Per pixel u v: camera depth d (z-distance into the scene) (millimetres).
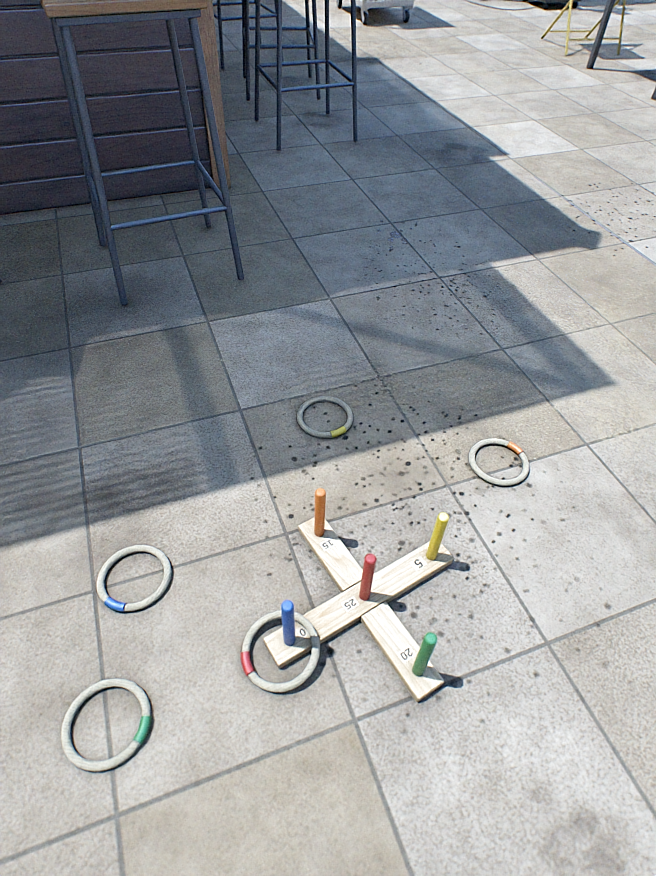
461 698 1006
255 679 1002
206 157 2224
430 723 977
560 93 3279
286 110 2948
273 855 847
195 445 1384
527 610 1123
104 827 863
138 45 1893
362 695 1004
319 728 966
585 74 3545
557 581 1168
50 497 1267
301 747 945
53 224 2080
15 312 1717
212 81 2027
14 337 1638
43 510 1243
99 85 1934
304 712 982
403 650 1038
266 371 1575
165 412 1456
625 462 1393
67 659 1030
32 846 844
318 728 966
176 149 2164
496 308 1814
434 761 938
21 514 1234
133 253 1964
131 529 1218
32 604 1098
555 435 1446
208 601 1114
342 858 847
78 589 1121
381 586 1123
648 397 1554
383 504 1284
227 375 1558
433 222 2185
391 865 843
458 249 2055
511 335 1721
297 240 2060
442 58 3678
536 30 4253
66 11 1226
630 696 1018
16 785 896
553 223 2212
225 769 920
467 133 2815
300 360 1611
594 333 1742
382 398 1517
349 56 3639
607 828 883
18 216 2111
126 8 1265
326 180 2403
